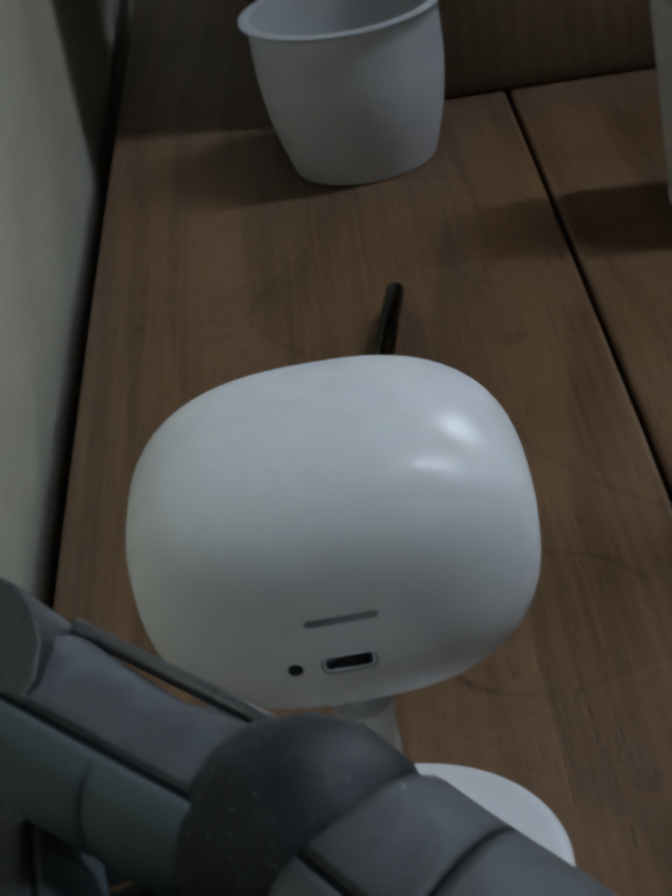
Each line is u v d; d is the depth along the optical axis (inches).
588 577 17.20
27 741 7.25
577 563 17.42
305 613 11.64
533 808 14.29
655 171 24.83
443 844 6.41
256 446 11.79
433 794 6.71
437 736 15.62
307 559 11.49
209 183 27.06
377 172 25.91
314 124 25.44
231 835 6.70
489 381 20.66
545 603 16.97
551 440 19.38
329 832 6.52
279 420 11.97
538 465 19.01
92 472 20.41
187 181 27.28
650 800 14.49
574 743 15.24
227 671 11.94
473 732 15.59
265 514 11.49
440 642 11.87
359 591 11.58
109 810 7.04
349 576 11.53
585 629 16.54
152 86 31.32
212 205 26.33
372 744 6.95
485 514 11.63
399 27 24.79
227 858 6.67
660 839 14.10
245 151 27.93
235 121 29.13
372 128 25.38
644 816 14.35
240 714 7.40
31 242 23.25
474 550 11.63
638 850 14.04
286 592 11.57
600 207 24.12
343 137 25.46
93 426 21.31
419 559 11.54
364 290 23.15
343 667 11.91
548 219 24.06
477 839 6.47
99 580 18.54
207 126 29.15
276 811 6.68
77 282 26.40
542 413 19.88
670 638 16.21
